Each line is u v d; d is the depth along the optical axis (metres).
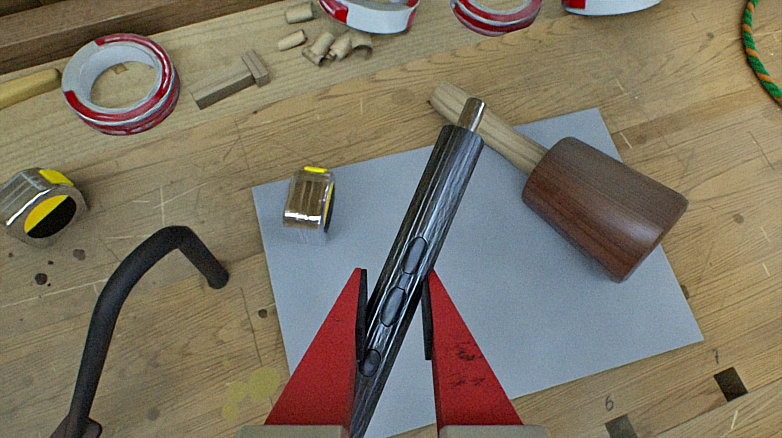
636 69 0.575
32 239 0.454
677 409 0.456
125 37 0.569
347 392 0.132
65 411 0.433
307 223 0.433
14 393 0.436
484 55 0.572
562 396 0.455
